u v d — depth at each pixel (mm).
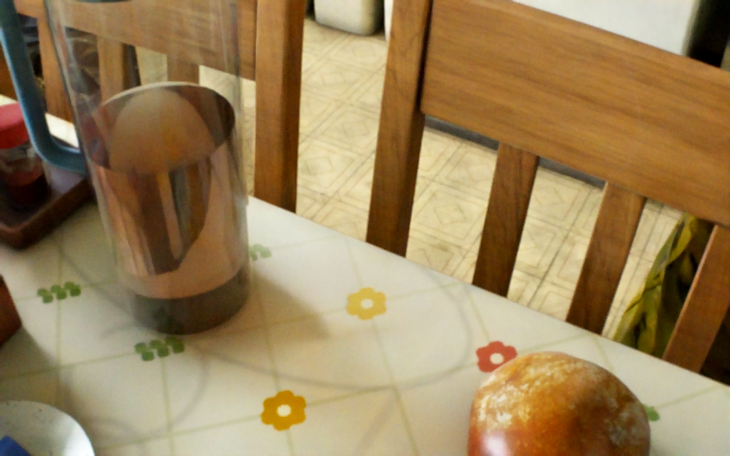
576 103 553
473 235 1592
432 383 477
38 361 483
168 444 443
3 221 570
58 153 463
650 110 526
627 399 402
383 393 472
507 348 497
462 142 1810
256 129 673
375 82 1983
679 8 1359
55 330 501
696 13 1357
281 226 575
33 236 552
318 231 571
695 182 532
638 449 393
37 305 516
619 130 545
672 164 535
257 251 556
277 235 568
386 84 625
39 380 472
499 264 660
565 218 1631
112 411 458
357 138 1816
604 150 559
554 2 1485
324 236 568
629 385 475
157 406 462
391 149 651
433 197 1673
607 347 497
